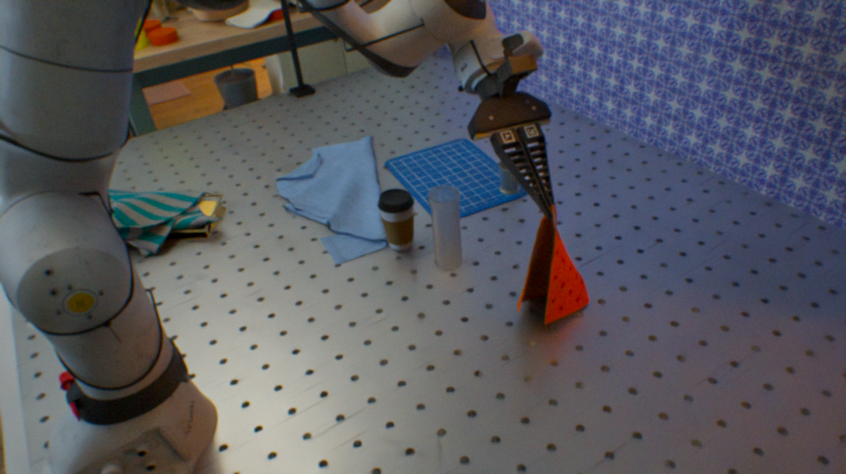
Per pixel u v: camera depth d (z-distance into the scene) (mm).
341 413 834
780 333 893
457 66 910
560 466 745
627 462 742
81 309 545
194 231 1189
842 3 939
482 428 798
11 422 868
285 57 3404
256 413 845
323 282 1065
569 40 1461
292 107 1693
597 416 799
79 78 525
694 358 865
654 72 1288
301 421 828
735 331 901
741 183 1215
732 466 728
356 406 842
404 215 1065
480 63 869
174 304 1047
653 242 1086
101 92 543
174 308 1038
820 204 1094
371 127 1552
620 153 1351
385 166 1384
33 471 795
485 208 1210
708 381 841
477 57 874
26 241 539
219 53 1840
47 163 583
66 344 631
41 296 526
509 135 876
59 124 533
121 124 580
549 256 942
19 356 972
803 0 985
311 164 1398
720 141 1218
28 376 935
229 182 1377
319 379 886
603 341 905
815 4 972
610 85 1407
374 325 969
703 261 1034
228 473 772
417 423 812
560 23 1465
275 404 855
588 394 829
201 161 1471
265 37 1822
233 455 793
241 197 1320
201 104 3706
